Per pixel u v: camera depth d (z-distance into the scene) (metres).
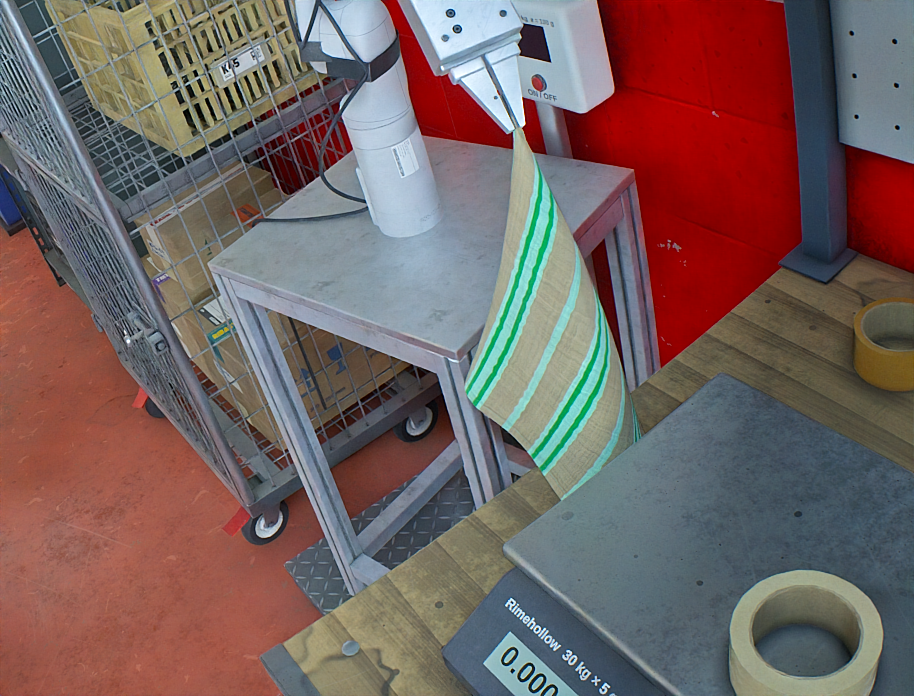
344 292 1.229
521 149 0.785
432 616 0.863
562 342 0.829
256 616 1.991
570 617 0.717
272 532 2.141
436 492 1.807
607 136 1.317
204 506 2.347
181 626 2.054
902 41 0.769
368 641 0.871
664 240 1.311
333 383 2.096
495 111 0.781
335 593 1.835
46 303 3.578
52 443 2.833
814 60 0.860
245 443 2.187
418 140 1.218
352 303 1.202
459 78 0.789
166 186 1.709
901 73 0.787
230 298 1.457
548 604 0.738
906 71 0.781
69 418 2.904
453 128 1.708
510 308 0.868
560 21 1.156
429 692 0.796
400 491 1.985
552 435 0.888
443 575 0.897
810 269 0.980
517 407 0.919
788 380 0.881
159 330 1.827
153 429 2.691
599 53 1.187
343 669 0.857
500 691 0.725
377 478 2.177
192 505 2.368
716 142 1.115
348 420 2.384
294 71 1.776
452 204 1.289
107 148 2.583
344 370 2.096
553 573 0.736
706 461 0.750
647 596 0.676
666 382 0.962
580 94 1.201
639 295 1.243
